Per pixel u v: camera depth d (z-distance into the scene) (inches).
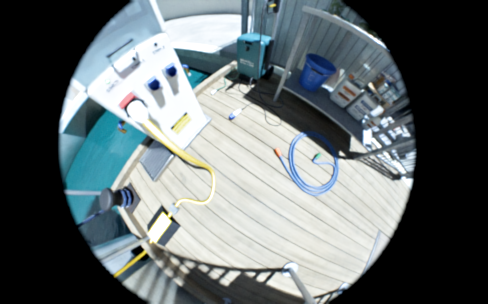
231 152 32.02
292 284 16.48
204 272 19.04
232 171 30.02
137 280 10.41
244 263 20.39
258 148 32.35
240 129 34.74
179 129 26.46
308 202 26.02
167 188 28.07
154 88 14.05
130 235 28.04
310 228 23.10
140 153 30.15
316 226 23.11
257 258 20.88
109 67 6.87
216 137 33.84
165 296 10.95
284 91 41.51
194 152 32.15
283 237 23.58
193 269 19.23
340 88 23.95
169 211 25.59
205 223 24.79
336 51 21.61
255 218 25.27
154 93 14.98
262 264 20.07
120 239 22.76
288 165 30.27
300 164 30.26
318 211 24.75
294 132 34.22
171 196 27.25
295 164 30.59
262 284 17.36
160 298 9.81
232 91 41.27
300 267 18.62
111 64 6.98
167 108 19.47
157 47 10.32
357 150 31.25
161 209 24.91
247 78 41.49
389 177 25.39
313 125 35.30
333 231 21.74
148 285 11.06
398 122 17.96
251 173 30.69
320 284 14.94
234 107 38.09
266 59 31.08
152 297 8.98
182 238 22.84
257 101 39.10
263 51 27.88
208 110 37.85
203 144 33.06
